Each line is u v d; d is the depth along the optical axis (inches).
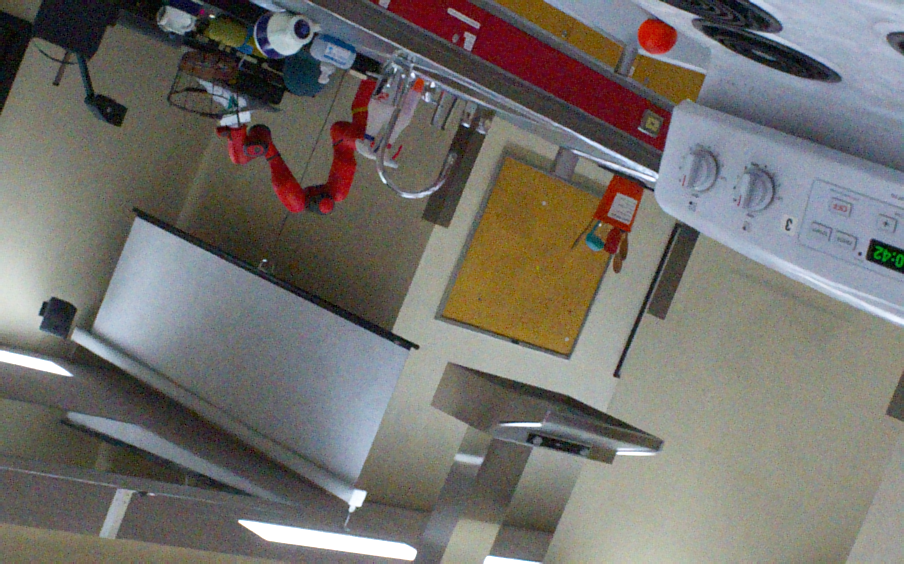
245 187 357.47
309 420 313.59
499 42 197.95
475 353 347.18
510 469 253.62
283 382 319.10
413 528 329.53
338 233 339.85
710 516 280.32
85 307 357.17
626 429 258.80
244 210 356.31
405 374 333.98
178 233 343.25
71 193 345.16
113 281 351.99
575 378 374.55
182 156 362.65
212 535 261.62
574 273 361.12
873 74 80.22
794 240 88.78
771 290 282.00
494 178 332.63
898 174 85.52
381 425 333.84
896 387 265.68
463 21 192.58
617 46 213.58
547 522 385.06
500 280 344.45
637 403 292.70
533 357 361.33
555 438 246.23
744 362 282.32
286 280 345.50
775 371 278.67
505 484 253.97
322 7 175.84
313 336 317.01
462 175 326.86
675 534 283.42
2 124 327.99
